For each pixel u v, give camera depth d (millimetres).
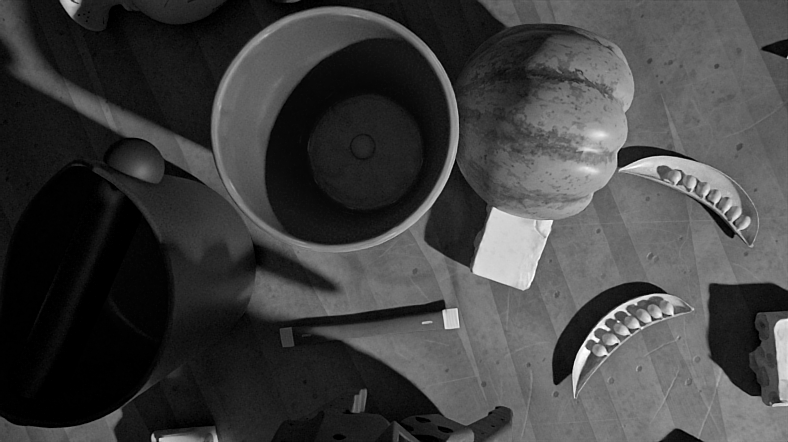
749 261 298
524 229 291
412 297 320
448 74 312
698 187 293
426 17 312
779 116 293
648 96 300
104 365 290
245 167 246
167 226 227
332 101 310
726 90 295
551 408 314
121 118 336
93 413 227
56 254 302
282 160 286
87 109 339
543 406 314
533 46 229
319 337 321
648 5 298
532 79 223
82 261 236
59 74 340
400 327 315
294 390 331
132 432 345
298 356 330
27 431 354
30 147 344
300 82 273
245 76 236
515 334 314
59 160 343
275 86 259
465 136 246
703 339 302
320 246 226
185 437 318
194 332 247
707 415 304
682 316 303
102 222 234
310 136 314
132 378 277
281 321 330
